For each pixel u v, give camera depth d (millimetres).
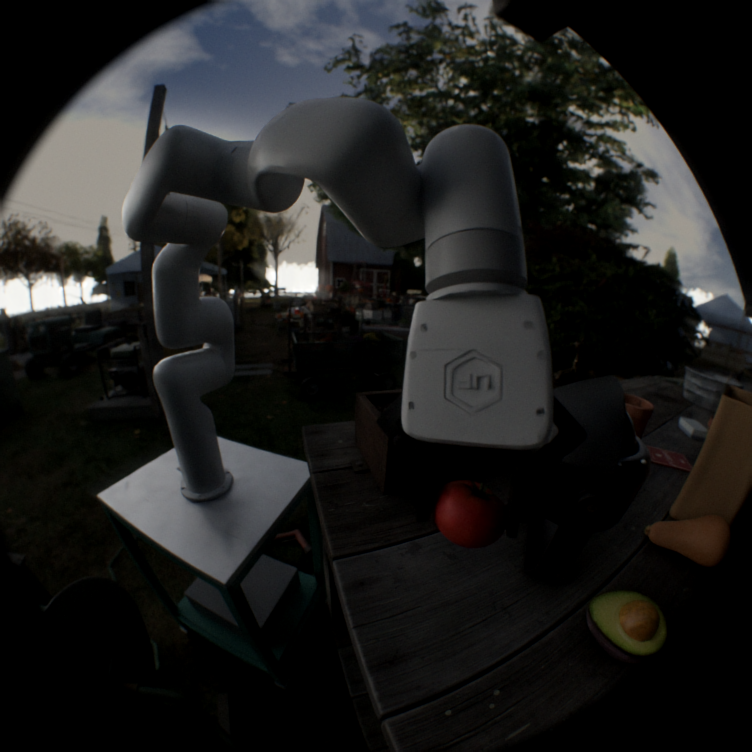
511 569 239
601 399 198
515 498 159
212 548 401
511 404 153
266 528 464
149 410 2182
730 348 6227
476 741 92
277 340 6132
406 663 157
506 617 188
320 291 10003
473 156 153
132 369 2258
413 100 4545
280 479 607
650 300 1987
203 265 8322
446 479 390
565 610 183
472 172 153
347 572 243
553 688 117
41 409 2007
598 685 105
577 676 120
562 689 114
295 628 642
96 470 1418
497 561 251
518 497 158
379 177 157
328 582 592
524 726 94
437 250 172
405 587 228
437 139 167
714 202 173
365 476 399
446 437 170
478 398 162
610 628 132
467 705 120
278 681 523
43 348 2822
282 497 550
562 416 156
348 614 200
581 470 191
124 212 274
